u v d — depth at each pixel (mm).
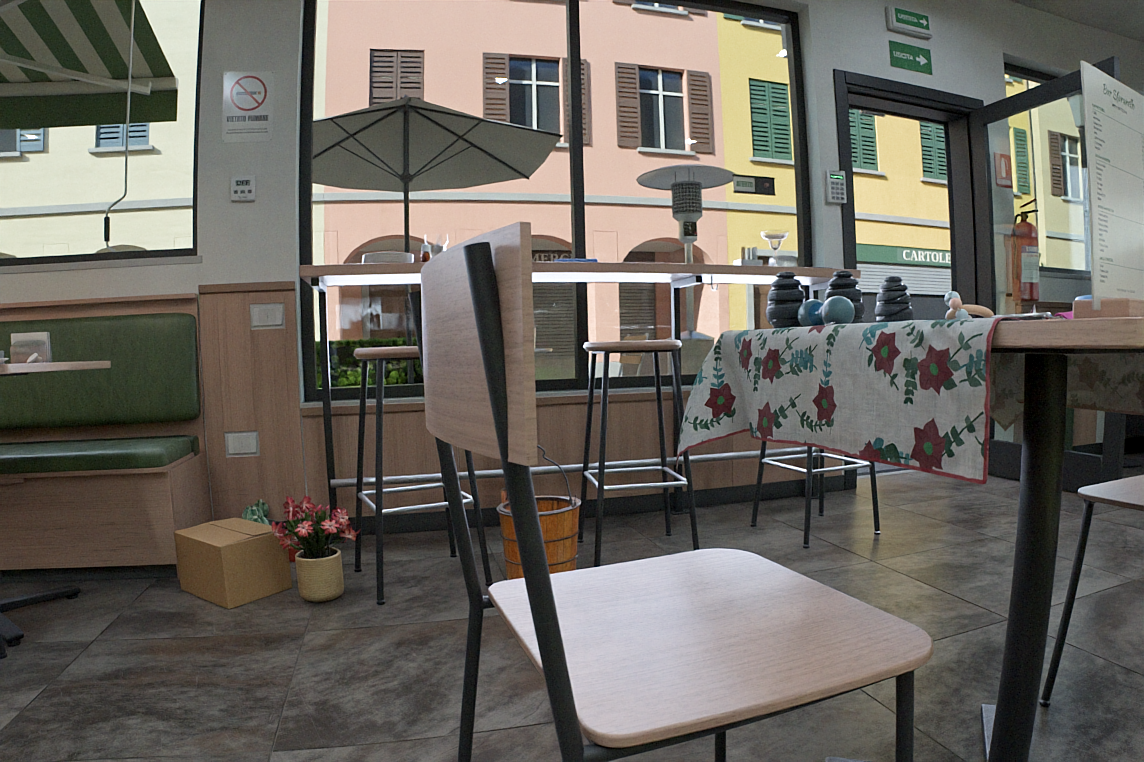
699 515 2937
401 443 2731
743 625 668
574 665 595
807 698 523
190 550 1945
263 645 1627
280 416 2597
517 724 1284
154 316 2410
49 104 3290
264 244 2538
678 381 2280
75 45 3015
